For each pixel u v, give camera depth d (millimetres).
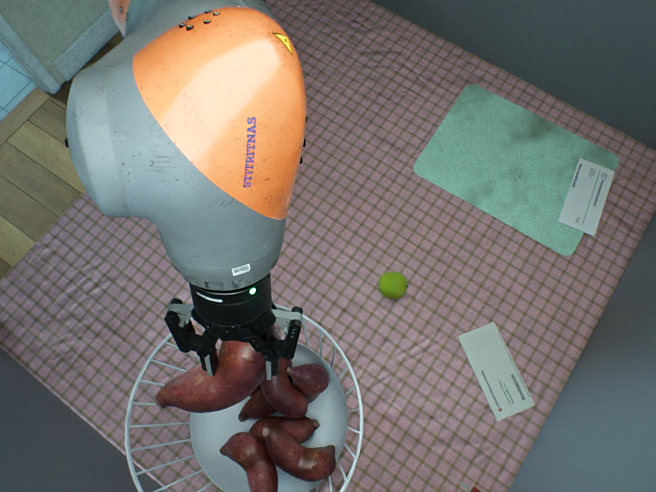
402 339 1152
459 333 1154
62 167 2217
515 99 1368
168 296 1196
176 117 276
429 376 1122
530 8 1191
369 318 1169
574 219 1241
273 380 966
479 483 1046
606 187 1269
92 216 1271
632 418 768
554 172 1288
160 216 323
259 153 299
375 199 1273
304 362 1123
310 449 979
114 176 295
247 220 335
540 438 1051
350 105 1370
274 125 294
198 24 288
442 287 1192
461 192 1273
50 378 1135
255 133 289
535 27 1225
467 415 1093
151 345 1157
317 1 1499
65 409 1080
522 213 1250
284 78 286
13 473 699
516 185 1277
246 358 530
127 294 1199
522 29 1253
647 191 1268
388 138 1333
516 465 1057
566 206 1253
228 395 548
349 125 1349
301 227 1250
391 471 1057
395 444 1075
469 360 1131
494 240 1230
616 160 1297
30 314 1186
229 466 1059
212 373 531
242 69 274
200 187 297
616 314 1079
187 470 1065
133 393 809
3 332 1173
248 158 296
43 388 1106
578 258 1210
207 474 1013
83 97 287
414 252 1223
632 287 1088
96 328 1172
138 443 1084
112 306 1190
